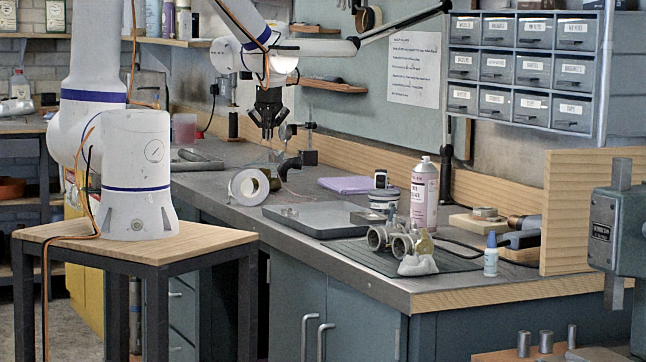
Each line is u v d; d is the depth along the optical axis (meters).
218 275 3.226
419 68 3.108
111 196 2.393
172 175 3.390
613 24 2.229
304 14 3.801
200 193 3.061
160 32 5.091
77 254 2.342
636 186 1.868
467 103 2.781
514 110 2.500
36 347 4.473
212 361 3.260
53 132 2.552
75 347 4.483
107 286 4.239
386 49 3.279
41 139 5.030
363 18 3.339
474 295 2.076
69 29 5.620
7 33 5.260
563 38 2.355
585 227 2.178
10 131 4.942
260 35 2.676
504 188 2.765
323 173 3.502
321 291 2.382
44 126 5.007
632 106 2.286
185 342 3.355
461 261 2.253
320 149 3.746
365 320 2.197
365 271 2.165
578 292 2.193
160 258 2.211
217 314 3.244
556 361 1.897
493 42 2.616
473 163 2.946
